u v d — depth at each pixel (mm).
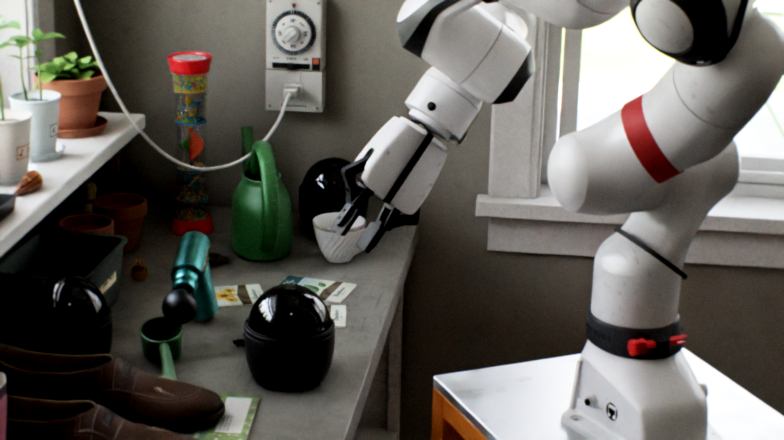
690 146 1673
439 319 2725
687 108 1633
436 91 1930
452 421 1983
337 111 2628
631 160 1723
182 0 2600
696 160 1699
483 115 2597
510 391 1983
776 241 2586
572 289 2676
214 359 2031
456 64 1846
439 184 2646
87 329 1926
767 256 2597
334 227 1958
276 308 1910
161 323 2042
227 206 2708
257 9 2588
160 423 1797
